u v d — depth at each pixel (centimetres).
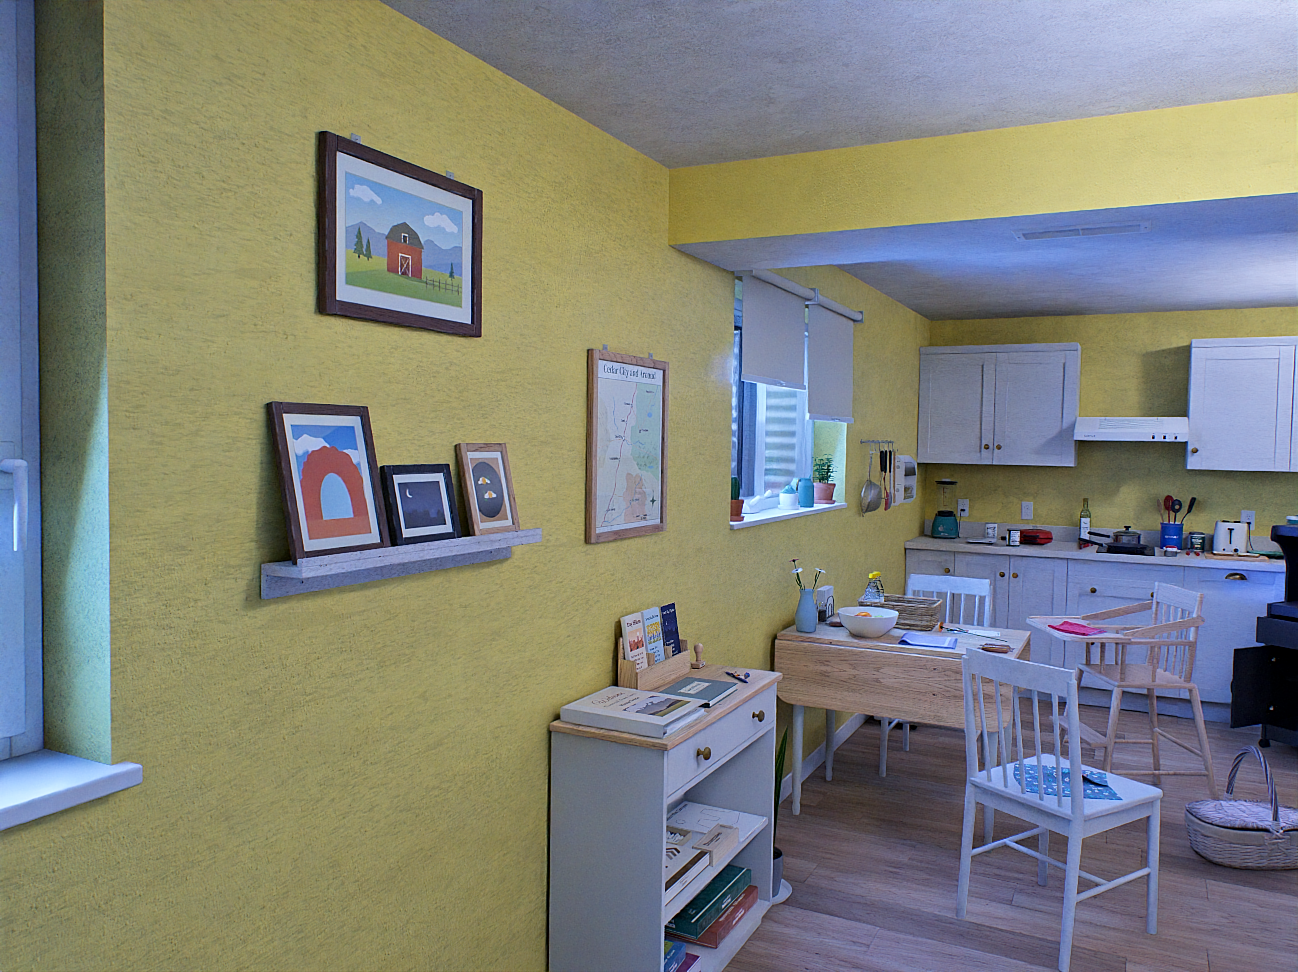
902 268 464.8
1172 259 431.9
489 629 226.3
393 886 200.0
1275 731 493.2
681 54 211.1
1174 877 348.2
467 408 216.1
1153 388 602.4
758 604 384.2
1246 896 334.2
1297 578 505.8
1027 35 198.5
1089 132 247.6
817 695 386.7
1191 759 480.4
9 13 140.3
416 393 200.9
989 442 616.3
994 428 614.6
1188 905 327.0
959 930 307.8
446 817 214.6
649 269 291.5
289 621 173.1
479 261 214.4
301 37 170.9
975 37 199.9
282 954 174.4
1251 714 488.4
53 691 149.6
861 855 362.4
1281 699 503.4
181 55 150.2
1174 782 447.3
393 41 191.3
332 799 183.9
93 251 141.8
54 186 145.3
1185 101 234.8
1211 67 213.6
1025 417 606.9
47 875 136.1
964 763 468.9
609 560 275.9
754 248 305.1
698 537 330.3
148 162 145.9
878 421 543.9
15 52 141.2
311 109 173.5
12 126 141.2
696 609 330.9
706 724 253.7
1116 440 612.2
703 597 335.9
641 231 286.1
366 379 188.0
